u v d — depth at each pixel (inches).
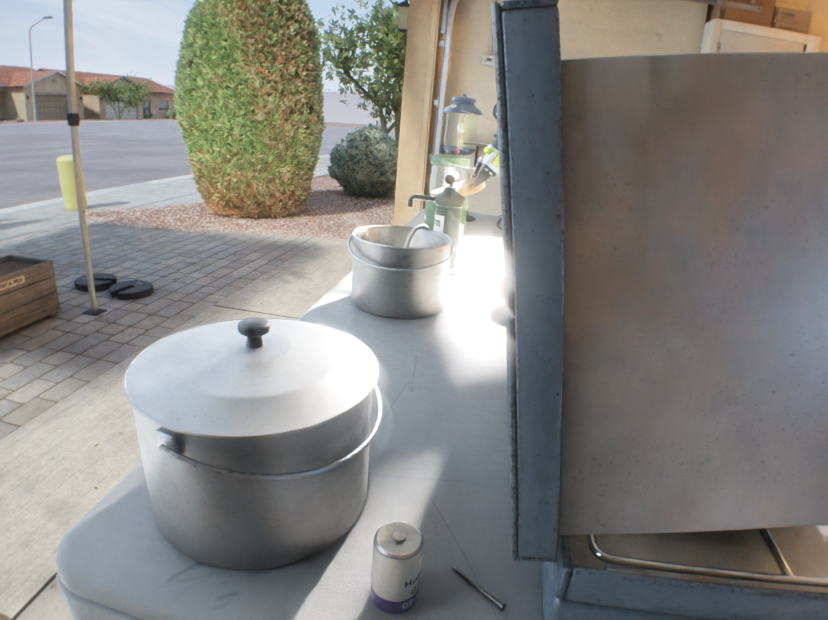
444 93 159.20
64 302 103.62
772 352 9.30
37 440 59.99
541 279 9.15
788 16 135.55
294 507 13.60
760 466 10.17
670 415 10.05
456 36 159.59
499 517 17.07
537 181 8.58
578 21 151.70
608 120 8.37
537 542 11.21
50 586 40.90
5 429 61.00
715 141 8.21
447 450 20.52
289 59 179.02
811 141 7.94
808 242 8.52
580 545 13.22
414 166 166.18
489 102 165.02
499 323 34.52
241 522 13.20
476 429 22.14
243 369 14.00
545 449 10.33
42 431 61.86
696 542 13.45
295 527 13.87
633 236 8.97
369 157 262.22
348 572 14.34
